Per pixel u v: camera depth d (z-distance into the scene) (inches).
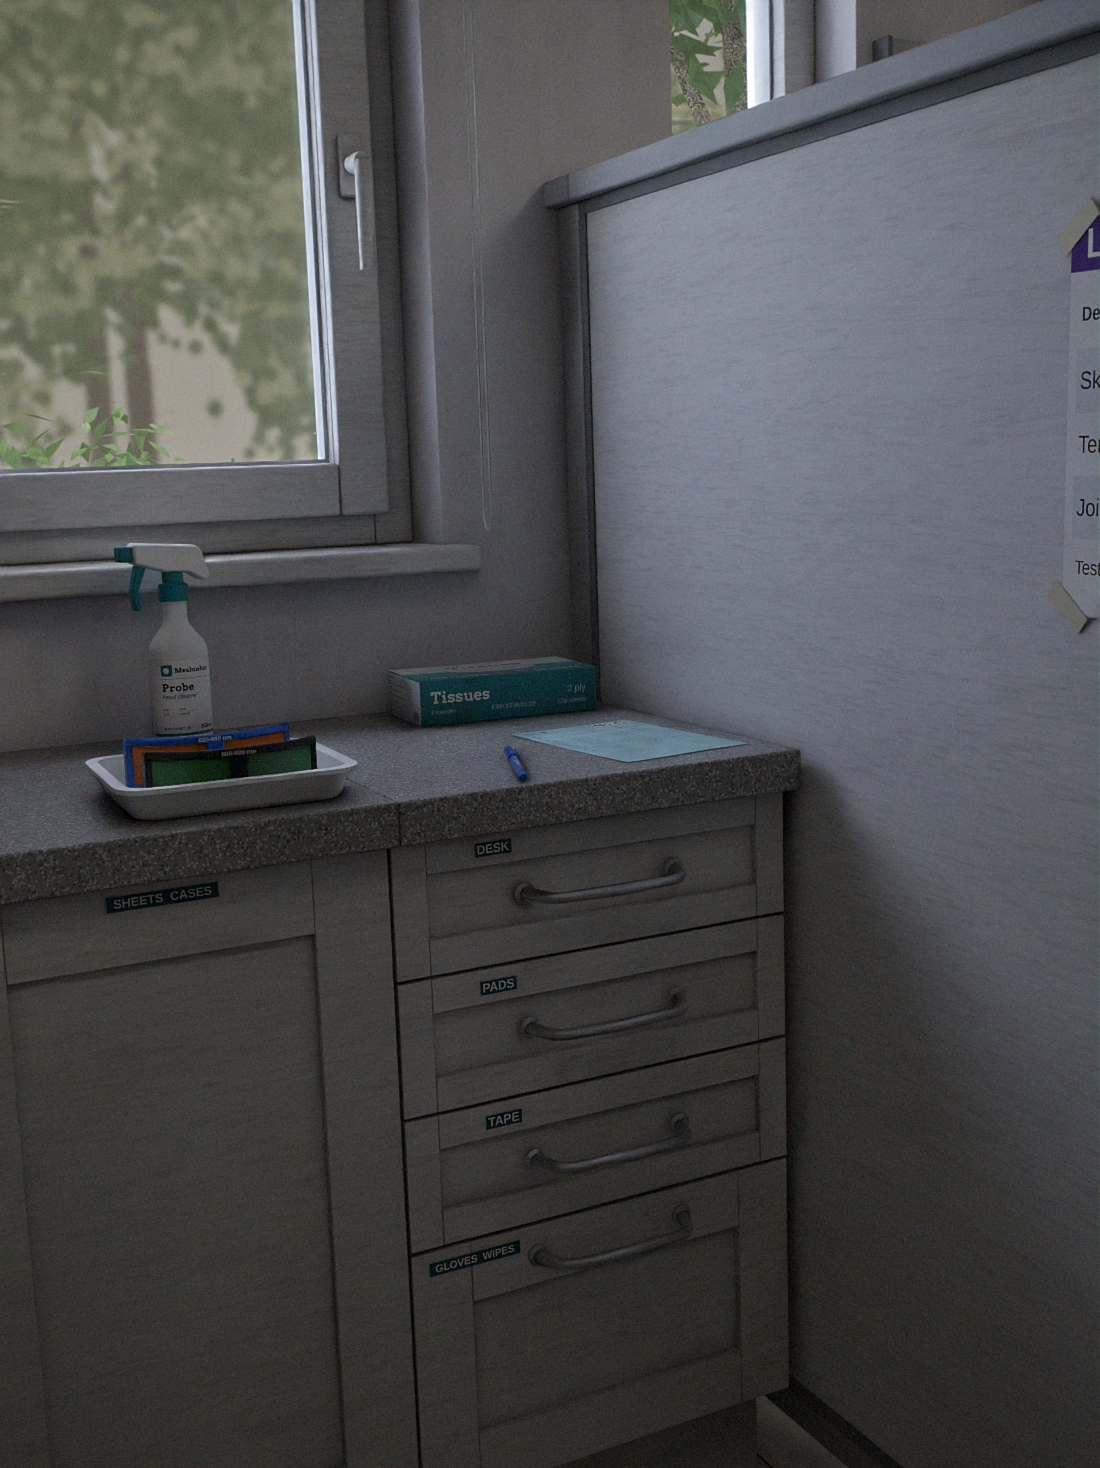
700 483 68.12
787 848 65.19
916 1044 59.15
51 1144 52.89
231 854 52.83
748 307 63.73
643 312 70.76
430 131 73.69
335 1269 57.80
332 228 74.74
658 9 78.06
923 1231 59.92
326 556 72.02
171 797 53.36
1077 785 50.69
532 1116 60.68
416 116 74.16
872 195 56.45
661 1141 61.60
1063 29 47.21
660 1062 63.34
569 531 78.63
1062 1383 54.11
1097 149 47.36
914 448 55.86
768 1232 66.49
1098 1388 52.62
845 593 60.12
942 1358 59.69
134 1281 54.77
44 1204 53.04
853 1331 64.58
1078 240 48.27
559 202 75.25
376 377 76.61
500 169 75.45
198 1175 55.32
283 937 55.28
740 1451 70.63
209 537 74.86
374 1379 59.06
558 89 76.25
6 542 70.85
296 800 55.38
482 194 75.21
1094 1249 52.13
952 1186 58.16
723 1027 64.14
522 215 76.25
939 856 56.92
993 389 52.17
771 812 63.85
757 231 62.68
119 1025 53.40
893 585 57.62
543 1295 62.29
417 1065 58.22
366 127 74.85
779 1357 67.61
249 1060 55.62
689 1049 63.54
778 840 64.18
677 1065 63.38
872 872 60.41
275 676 73.67
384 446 77.24
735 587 66.58
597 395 75.13
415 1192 58.84
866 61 83.79
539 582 79.11
